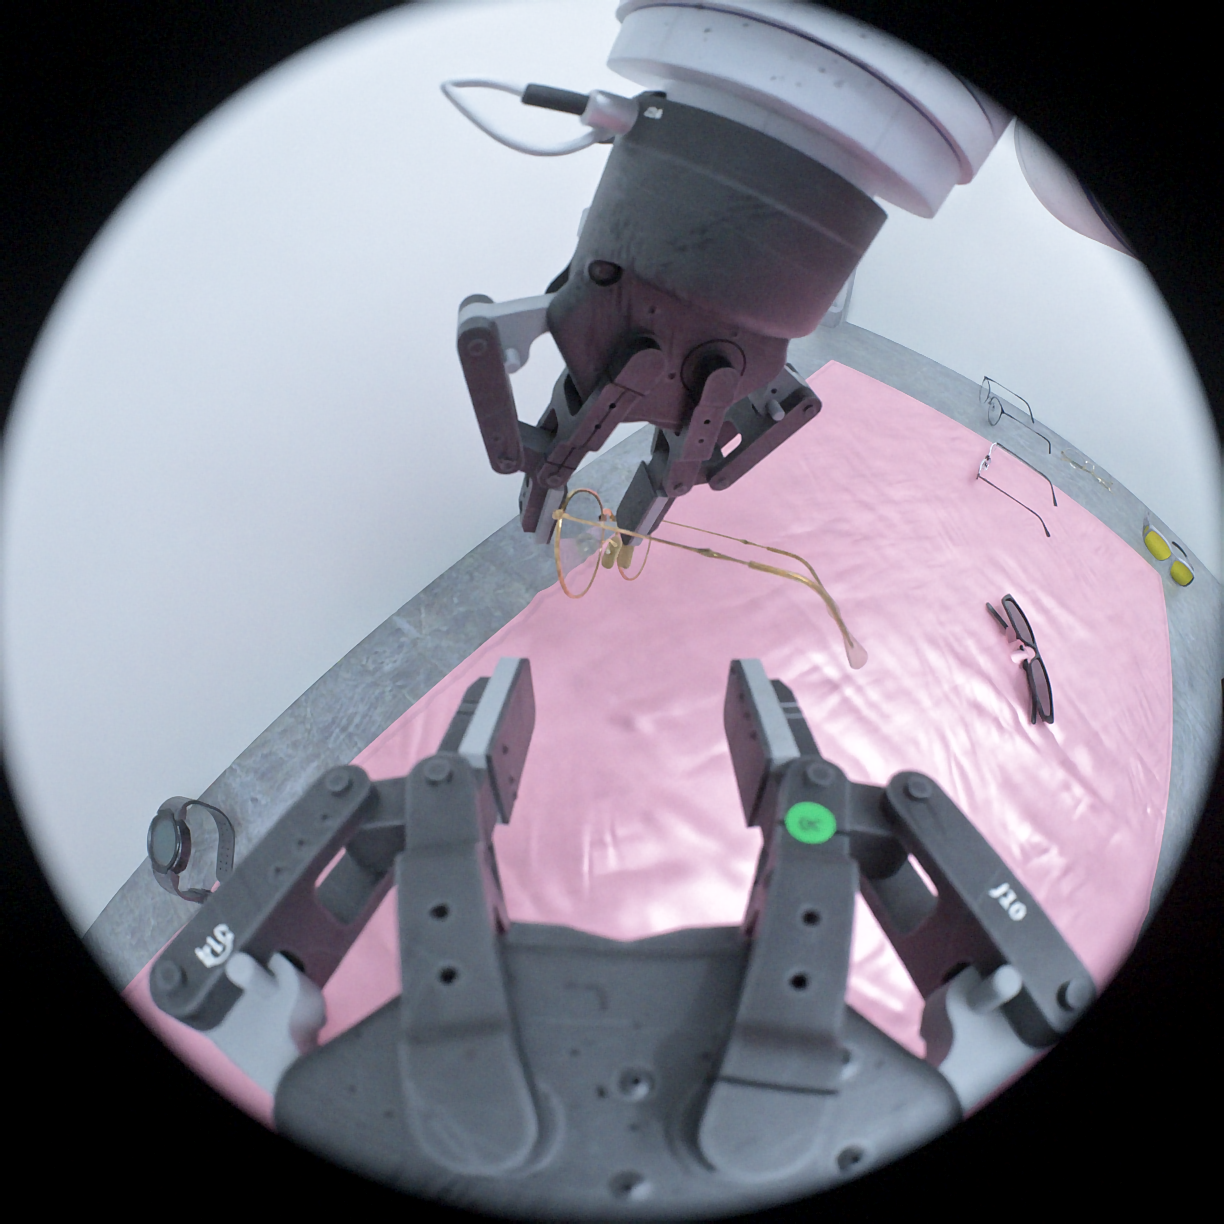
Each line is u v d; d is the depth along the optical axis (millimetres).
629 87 218
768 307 90
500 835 285
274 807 291
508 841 283
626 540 214
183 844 202
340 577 330
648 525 204
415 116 154
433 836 61
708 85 53
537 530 193
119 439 143
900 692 325
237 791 296
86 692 170
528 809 296
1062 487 473
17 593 108
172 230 103
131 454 153
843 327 750
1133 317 301
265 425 219
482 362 115
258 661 298
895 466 487
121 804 213
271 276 167
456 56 133
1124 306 305
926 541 416
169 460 176
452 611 396
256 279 161
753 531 431
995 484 470
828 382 605
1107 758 251
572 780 307
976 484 469
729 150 60
